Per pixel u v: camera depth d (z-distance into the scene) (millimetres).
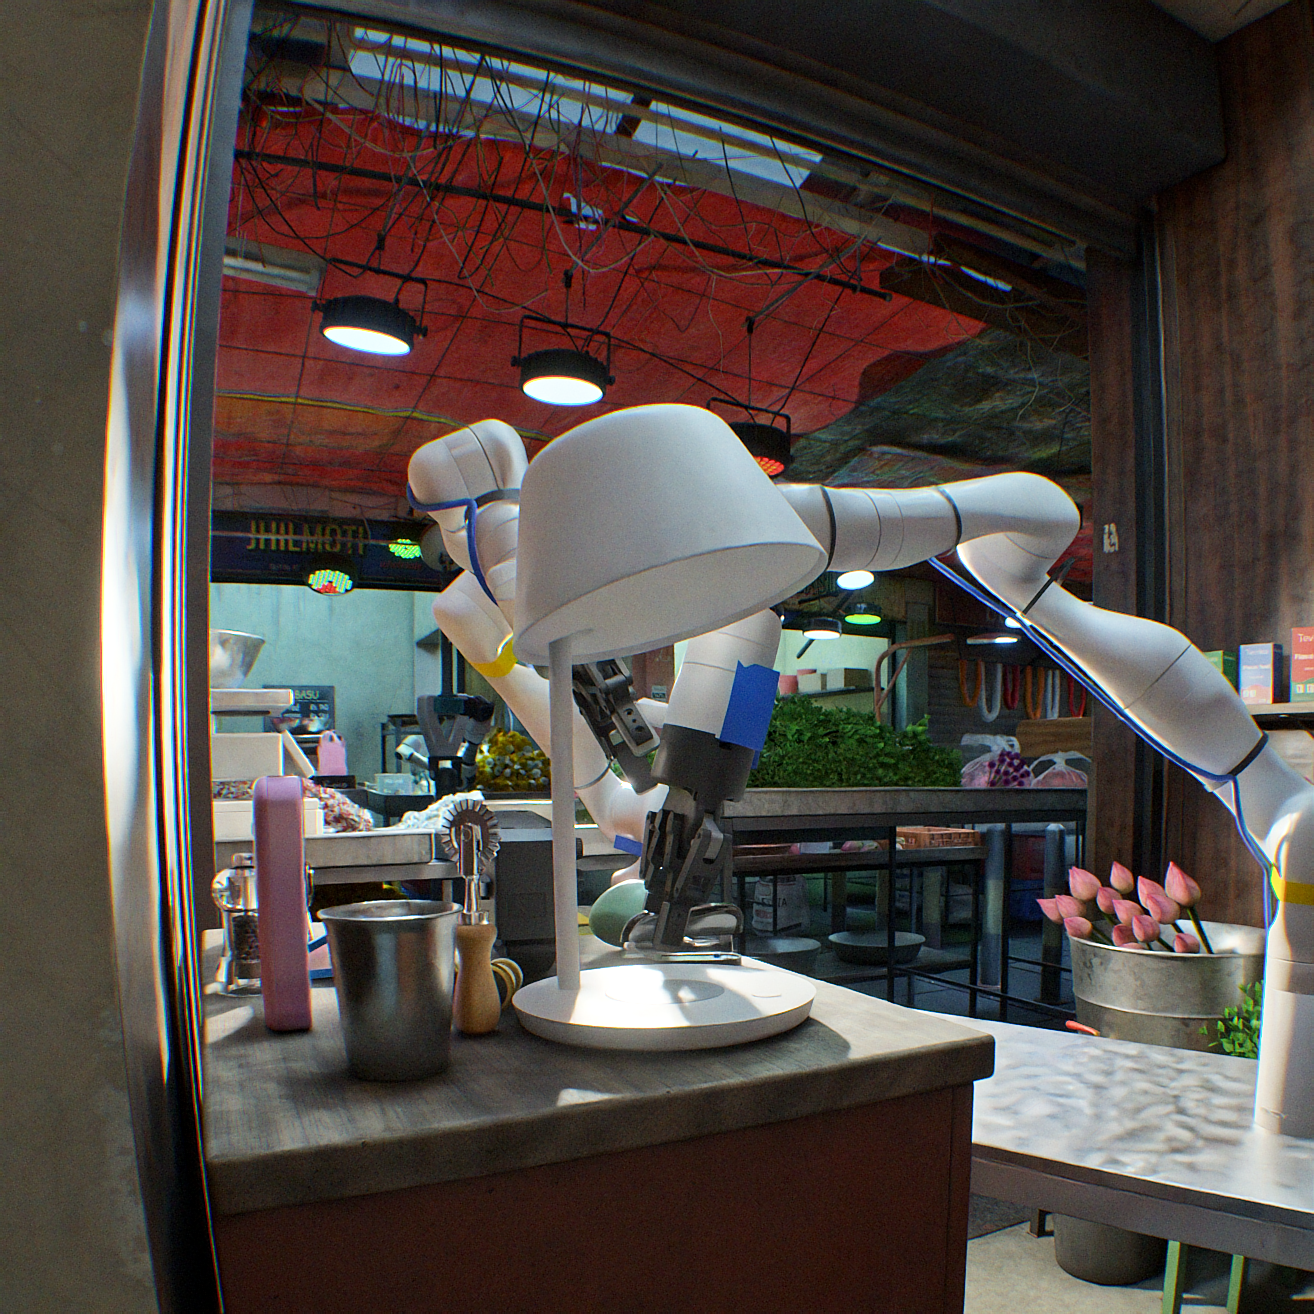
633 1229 500
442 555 4370
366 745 7902
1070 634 958
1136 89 1846
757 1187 535
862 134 1822
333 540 5199
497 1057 547
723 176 2637
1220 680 923
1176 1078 1129
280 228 2657
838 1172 561
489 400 4133
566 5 1509
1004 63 1744
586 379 2789
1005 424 4580
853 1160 565
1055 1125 984
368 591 7782
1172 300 2205
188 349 1230
